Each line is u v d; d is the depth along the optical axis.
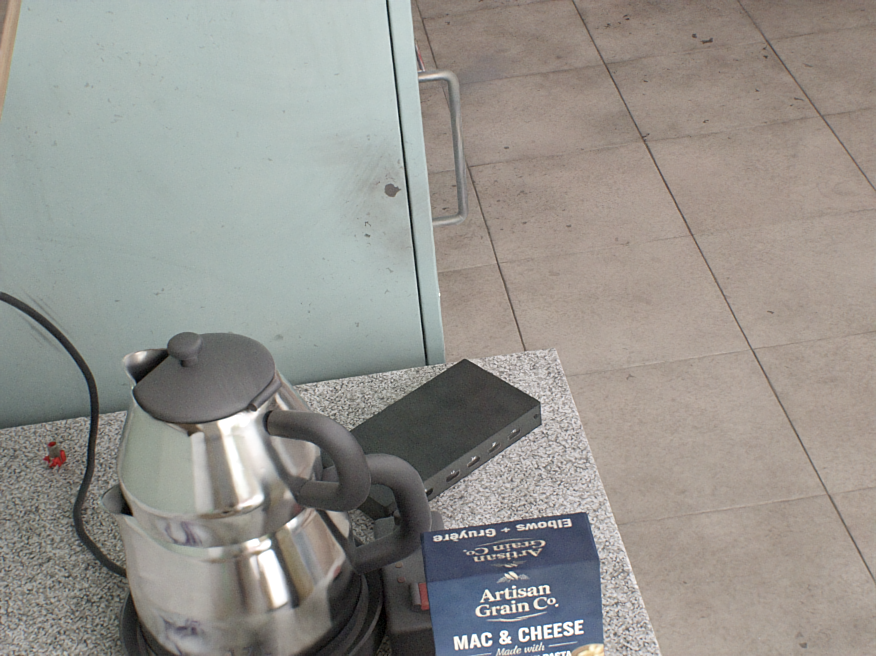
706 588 2.369
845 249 3.078
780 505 2.504
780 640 2.277
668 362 2.828
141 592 1.081
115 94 1.263
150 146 1.294
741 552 2.425
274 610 1.060
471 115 3.655
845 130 3.453
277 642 1.076
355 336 1.437
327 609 1.093
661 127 3.535
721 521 2.484
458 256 3.170
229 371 1.021
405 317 1.433
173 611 1.064
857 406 2.688
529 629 0.938
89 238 1.337
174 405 1.000
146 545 1.066
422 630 1.116
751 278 3.024
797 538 2.442
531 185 3.375
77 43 1.234
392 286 1.410
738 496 2.527
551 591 0.921
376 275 1.401
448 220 1.431
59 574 1.240
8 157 1.283
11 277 1.349
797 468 2.571
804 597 2.341
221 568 1.044
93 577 1.234
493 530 0.938
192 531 1.023
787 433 2.644
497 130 3.586
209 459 1.004
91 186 1.308
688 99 3.631
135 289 1.374
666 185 3.337
